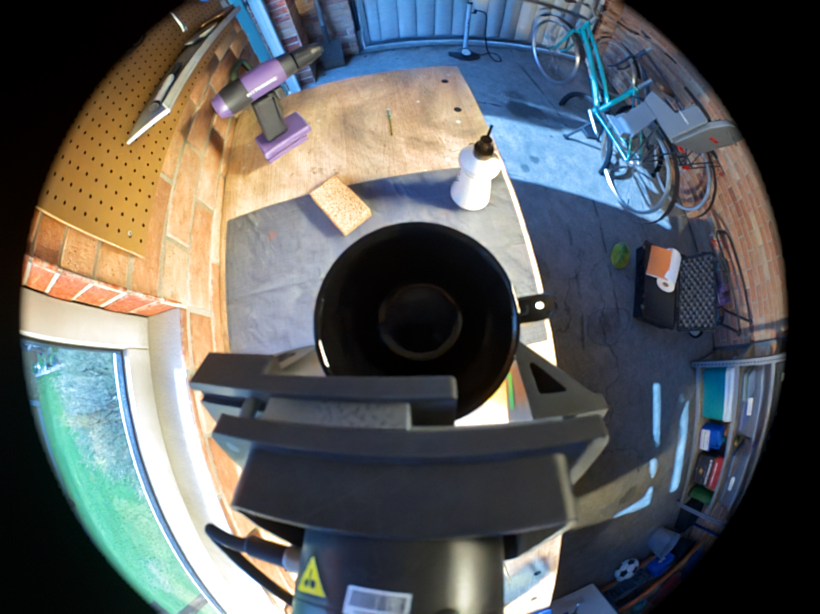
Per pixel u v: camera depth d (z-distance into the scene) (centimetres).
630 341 132.6
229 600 30.4
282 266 53.3
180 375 39.7
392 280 21.0
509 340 11.5
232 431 6.6
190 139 41.0
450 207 53.0
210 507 36.8
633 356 131.5
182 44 22.6
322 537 5.4
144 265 31.8
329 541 5.2
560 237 141.0
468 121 55.6
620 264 129.5
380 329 21.3
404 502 5.4
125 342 34.1
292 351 12.2
